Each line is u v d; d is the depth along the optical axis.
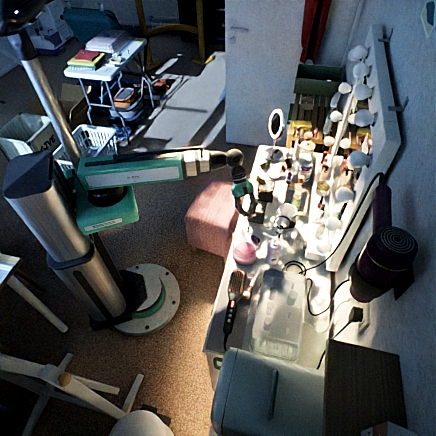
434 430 0.469
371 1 1.664
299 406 0.753
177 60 4.305
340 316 1.108
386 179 0.883
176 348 1.843
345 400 0.566
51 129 2.720
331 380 0.587
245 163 2.887
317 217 1.365
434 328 0.511
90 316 1.818
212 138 3.143
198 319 1.953
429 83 0.712
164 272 2.119
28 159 1.185
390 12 1.204
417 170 0.687
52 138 2.747
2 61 4.121
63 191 1.183
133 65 4.244
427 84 0.722
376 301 0.788
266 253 1.296
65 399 1.577
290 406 0.753
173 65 4.210
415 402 0.530
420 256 0.601
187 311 1.988
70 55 4.501
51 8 4.381
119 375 1.755
